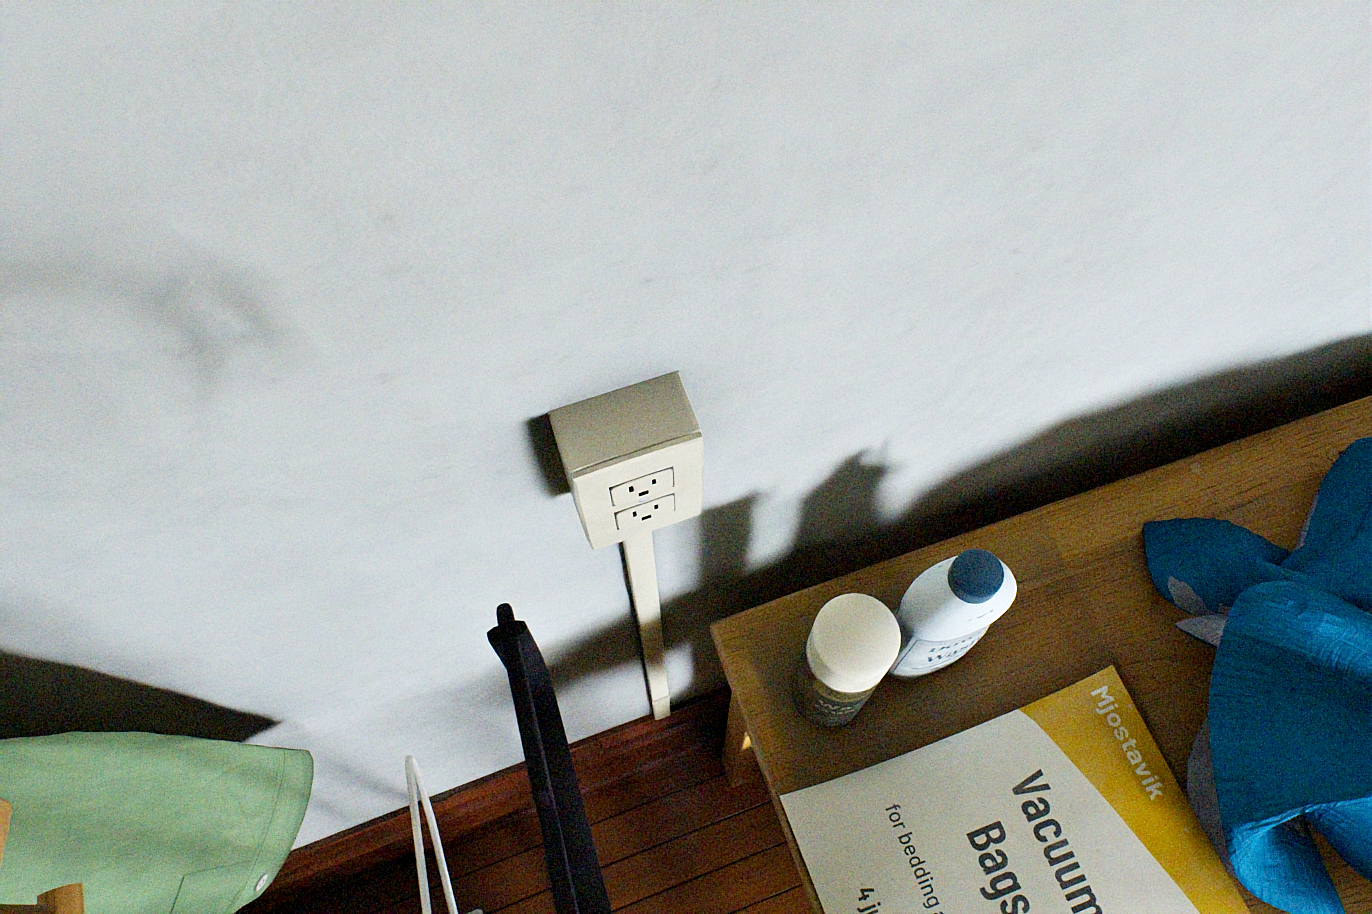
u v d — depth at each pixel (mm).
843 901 866
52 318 396
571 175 420
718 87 406
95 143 336
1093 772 898
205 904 769
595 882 378
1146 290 729
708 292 532
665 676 1206
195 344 434
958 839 872
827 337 623
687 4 366
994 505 1093
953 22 422
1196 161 593
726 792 1649
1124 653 965
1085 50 468
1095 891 861
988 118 486
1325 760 826
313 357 467
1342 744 836
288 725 911
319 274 421
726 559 938
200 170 358
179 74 324
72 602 589
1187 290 755
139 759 637
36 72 310
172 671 721
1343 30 530
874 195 508
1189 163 592
